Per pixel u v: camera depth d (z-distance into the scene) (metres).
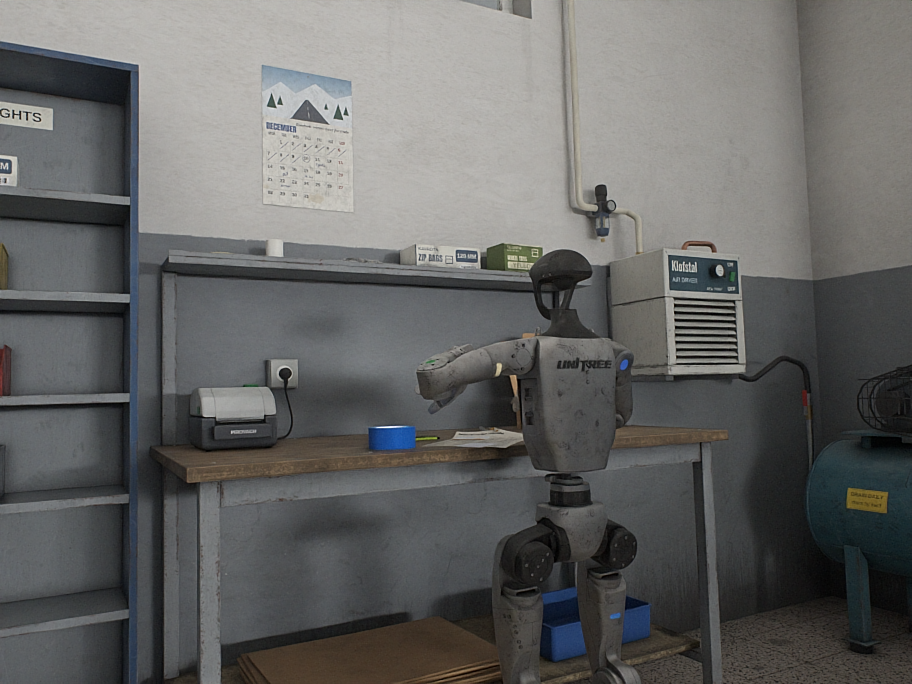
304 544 2.255
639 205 3.009
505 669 1.515
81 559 1.950
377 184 2.458
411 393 2.463
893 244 3.158
